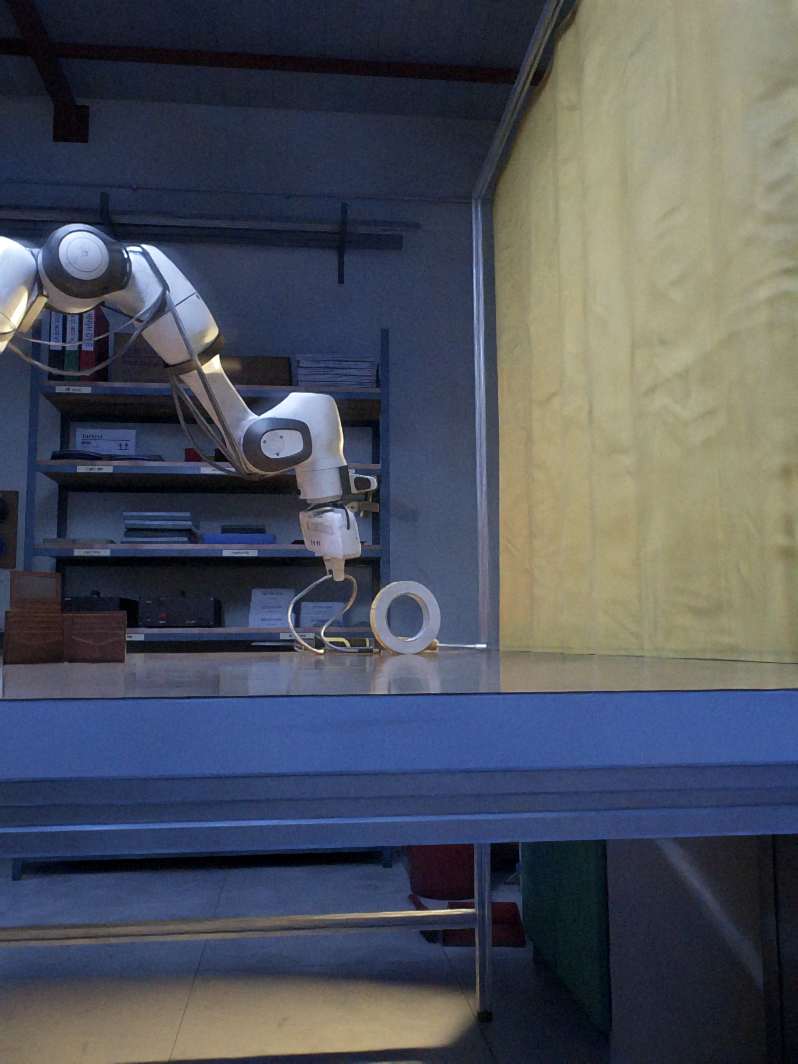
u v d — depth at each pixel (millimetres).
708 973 1713
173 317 1417
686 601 1045
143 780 375
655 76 1140
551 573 1603
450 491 3848
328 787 383
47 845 369
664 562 1084
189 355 1478
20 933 1831
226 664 903
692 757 390
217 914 2680
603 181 1332
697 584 1025
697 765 392
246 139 3920
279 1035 1853
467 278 3958
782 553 824
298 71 3624
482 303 2098
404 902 2789
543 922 2076
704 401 1007
